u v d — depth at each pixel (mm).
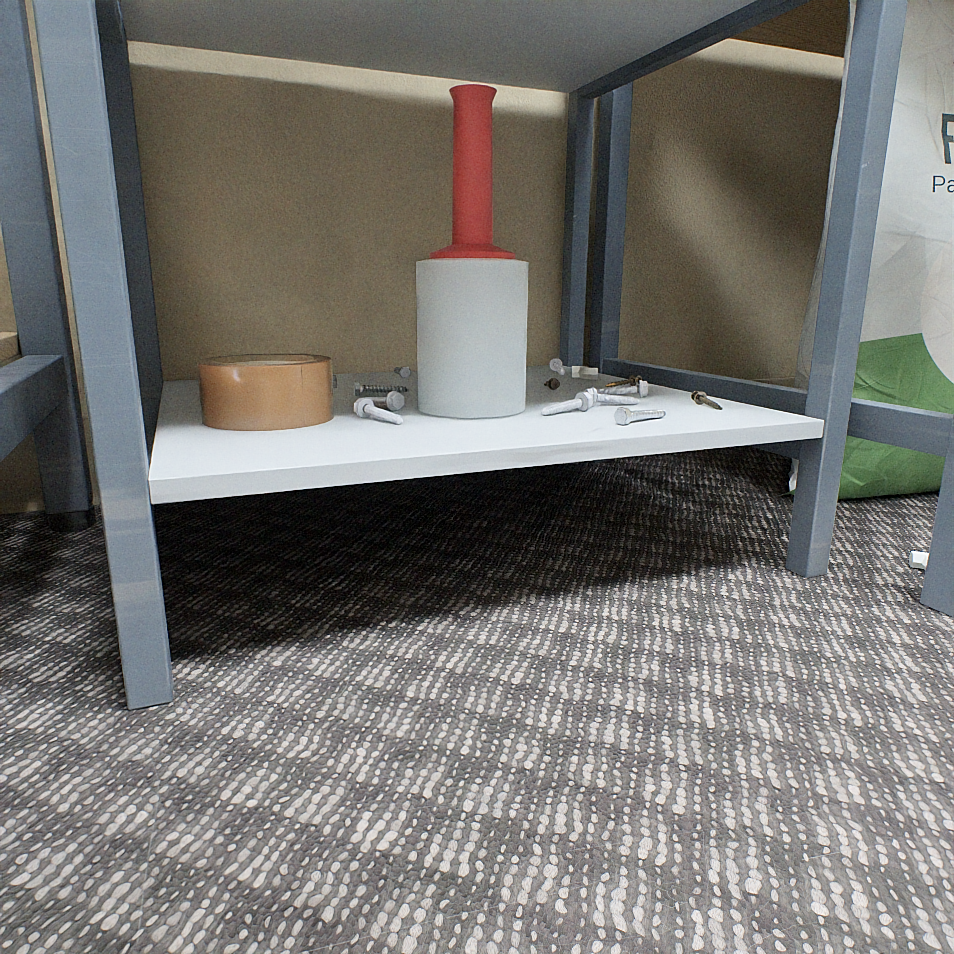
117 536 390
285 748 383
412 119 850
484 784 356
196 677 452
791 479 844
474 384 563
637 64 766
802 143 1073
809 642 500
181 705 422
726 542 696
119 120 702
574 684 446
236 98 775
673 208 1015
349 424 550
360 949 267
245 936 272
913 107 709
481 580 604
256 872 302
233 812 336
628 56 750
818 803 344
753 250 1086
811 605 559
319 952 266
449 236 901
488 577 610
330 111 813
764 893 293
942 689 443
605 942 271
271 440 492
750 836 323
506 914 282
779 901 289
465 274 542
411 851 314
